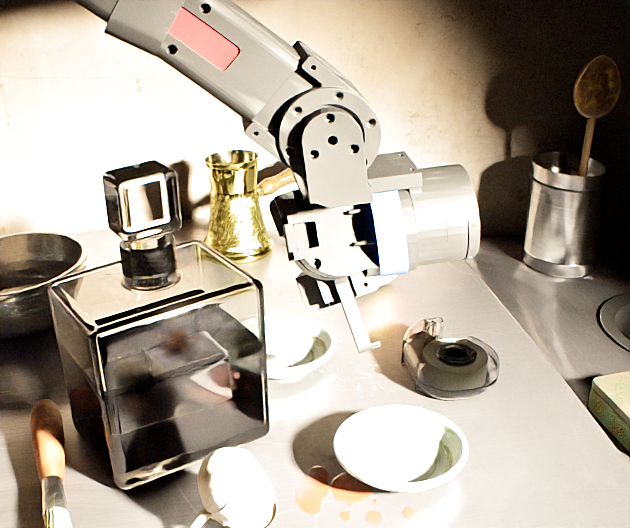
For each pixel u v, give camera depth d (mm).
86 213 1009
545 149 1023
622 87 976
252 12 885
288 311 812
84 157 966
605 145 1026
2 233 1008
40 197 988
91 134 950
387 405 677
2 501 610
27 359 773
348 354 742
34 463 645
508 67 952
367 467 600
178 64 439
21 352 784
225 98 453
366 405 678
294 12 890
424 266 879
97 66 901
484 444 628
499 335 756
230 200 875
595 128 1010
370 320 789
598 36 932
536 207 953
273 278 872
